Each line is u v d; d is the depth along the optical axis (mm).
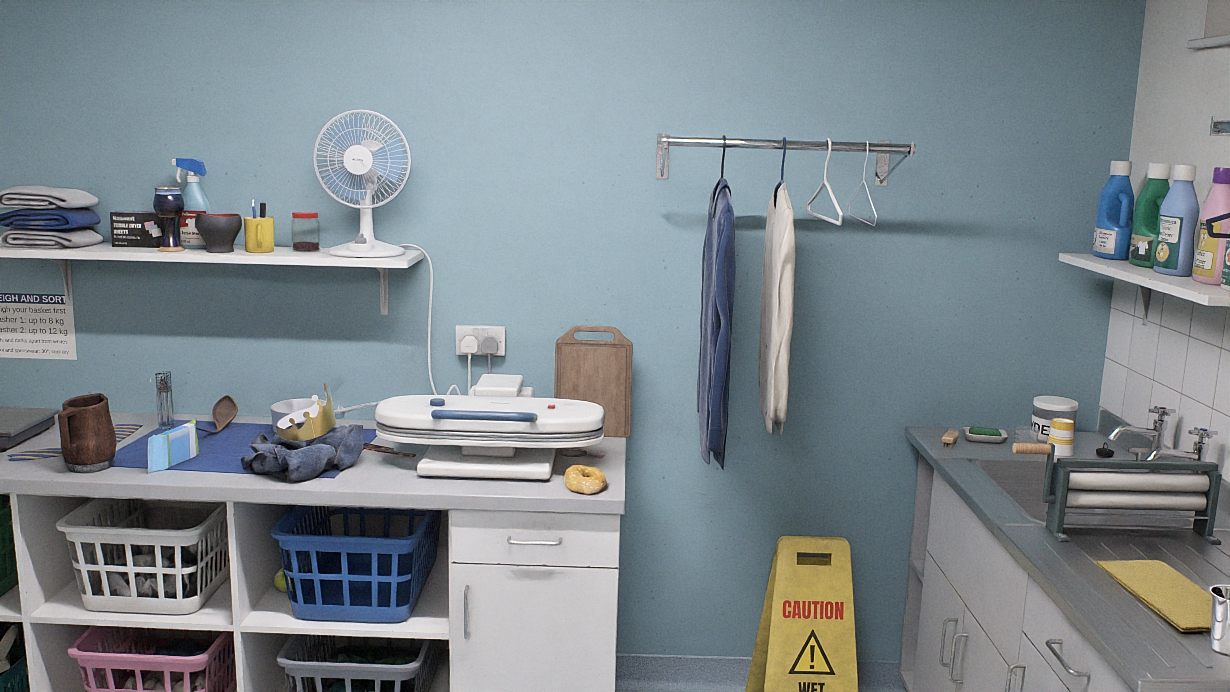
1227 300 2194
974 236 3068
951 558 2734
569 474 2617
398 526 3243
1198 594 1980
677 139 2716
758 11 2948
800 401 3171
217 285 3116
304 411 2786
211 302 3126
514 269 3099
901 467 3209
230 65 2989
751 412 3179
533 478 2663
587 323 3129
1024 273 3088
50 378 3177
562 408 2766
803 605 2995
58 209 2893
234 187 3058
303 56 2983
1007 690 2217
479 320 3130
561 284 3107
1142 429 2667
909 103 2994
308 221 3076
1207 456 2555
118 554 3093
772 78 2984
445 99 3004
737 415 3181
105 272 3111
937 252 3078
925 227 3064
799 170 3035
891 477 3216
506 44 2972
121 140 3033
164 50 2982
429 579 2998
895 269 3089
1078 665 1952
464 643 2665
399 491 2576
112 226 2967
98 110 3017
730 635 3324
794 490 3227
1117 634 1838
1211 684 1674
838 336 3130
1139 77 2964
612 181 3046
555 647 2665
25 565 2665
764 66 2978
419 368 3161
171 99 3009
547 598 2638
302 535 2640
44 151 3041
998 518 2391
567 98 3000
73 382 3179
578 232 3076
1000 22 2947
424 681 2951
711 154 3028
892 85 2985
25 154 3043
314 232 3082
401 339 3144
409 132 3023
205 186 3058
